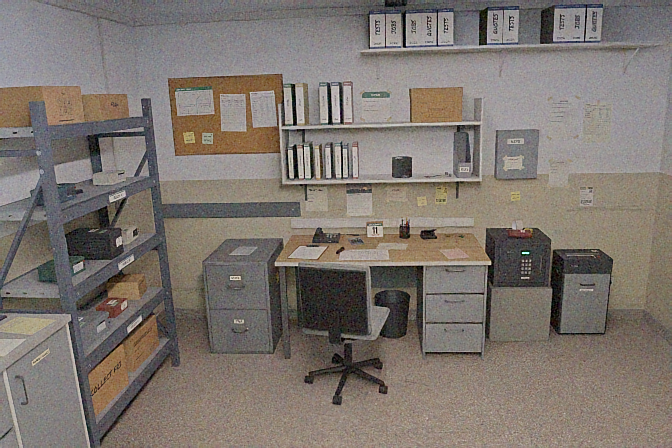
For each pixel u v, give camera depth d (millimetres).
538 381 3323
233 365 3655
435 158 3991
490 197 4028
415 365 3581
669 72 3713
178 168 4167
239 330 3773
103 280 2695
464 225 4066
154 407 3169
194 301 4432
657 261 3928
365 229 4166
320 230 4024
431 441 2785
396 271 4177
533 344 3814
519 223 3890
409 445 2759
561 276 3853
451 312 3556
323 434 2874
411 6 3711
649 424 2839
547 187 3976
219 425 2978
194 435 2892
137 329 3244
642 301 4129
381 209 4118
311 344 3934
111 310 3011
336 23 3815
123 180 3125
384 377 3441
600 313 3865
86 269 2716
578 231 4037
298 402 3187
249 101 3988
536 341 3858
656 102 3767
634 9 3631
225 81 3966
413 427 2910
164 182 4203
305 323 3093
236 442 2825
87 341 2659
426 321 3586
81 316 2778
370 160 4034
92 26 3381
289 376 3490
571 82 3783
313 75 3916
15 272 2640
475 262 3418
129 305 3213
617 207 3970
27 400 2018
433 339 3613
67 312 2400
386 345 3881
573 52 3733
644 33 3663
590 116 3828
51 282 2530
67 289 2372
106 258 2859
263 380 3449
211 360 3733
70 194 2584
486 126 3905
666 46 3671
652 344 3735
